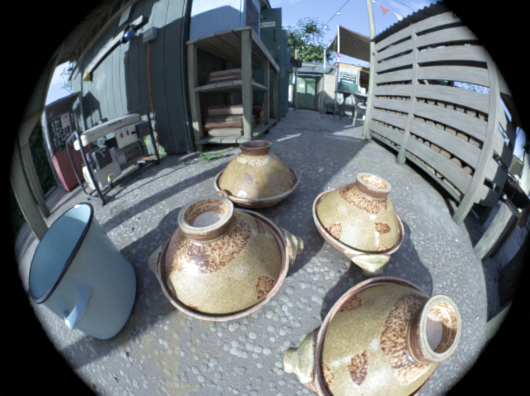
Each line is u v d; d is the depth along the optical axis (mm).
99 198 473
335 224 305
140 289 238
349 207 295
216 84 724
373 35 861
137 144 732
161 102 775
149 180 674
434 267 257
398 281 196
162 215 454
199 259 183
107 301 130
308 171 726
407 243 347
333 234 303
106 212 445
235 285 187
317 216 358
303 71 5387
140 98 751
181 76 670
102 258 156
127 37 333
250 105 783
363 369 77
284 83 2480
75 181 652
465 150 302
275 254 253
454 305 61
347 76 4219
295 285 286
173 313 214
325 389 84
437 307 77
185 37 515
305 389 112
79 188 658
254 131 1108
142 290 237
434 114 472
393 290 155
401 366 52
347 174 714
